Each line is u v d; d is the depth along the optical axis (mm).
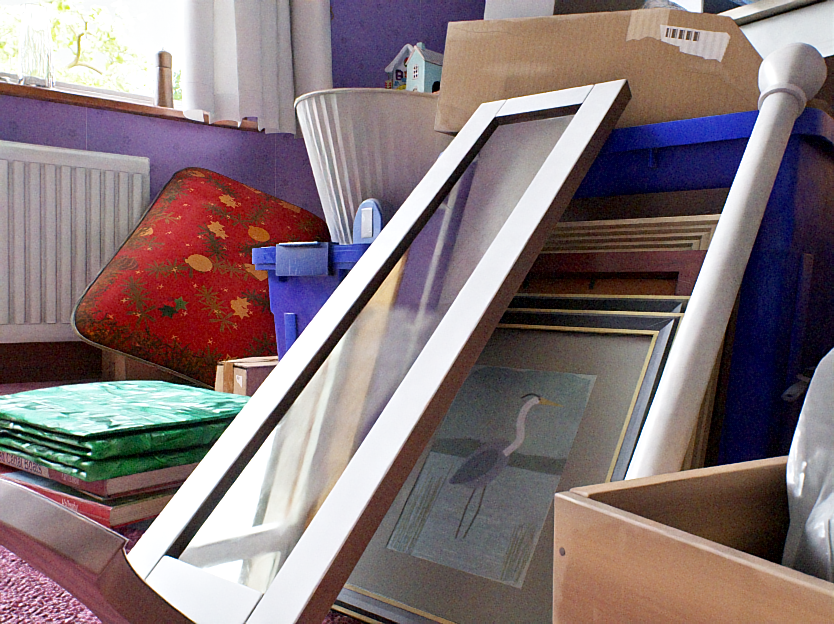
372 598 557
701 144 738
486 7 968
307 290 1135
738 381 738
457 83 965
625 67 827
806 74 644
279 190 2319
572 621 301
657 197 743
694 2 1550
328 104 1092
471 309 610
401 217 777
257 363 1461
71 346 1976
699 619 250
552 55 881
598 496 307
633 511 317
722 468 354
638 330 586
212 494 580
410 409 551
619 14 830
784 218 705
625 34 826
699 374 485
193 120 2125
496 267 639
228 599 490
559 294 673
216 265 1776
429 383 564
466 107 957
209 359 1616
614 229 721
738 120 699
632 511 317
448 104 975
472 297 621
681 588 256
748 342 729
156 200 1971
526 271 648
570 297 663
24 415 844
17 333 1826
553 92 842
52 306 1868
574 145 735
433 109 1106
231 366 1461
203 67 1997
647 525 269
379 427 551
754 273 720
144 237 1773
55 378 1956
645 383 553
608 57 839
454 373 572
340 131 1096
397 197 1121
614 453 531
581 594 297
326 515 508
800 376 602
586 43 854
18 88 1869
